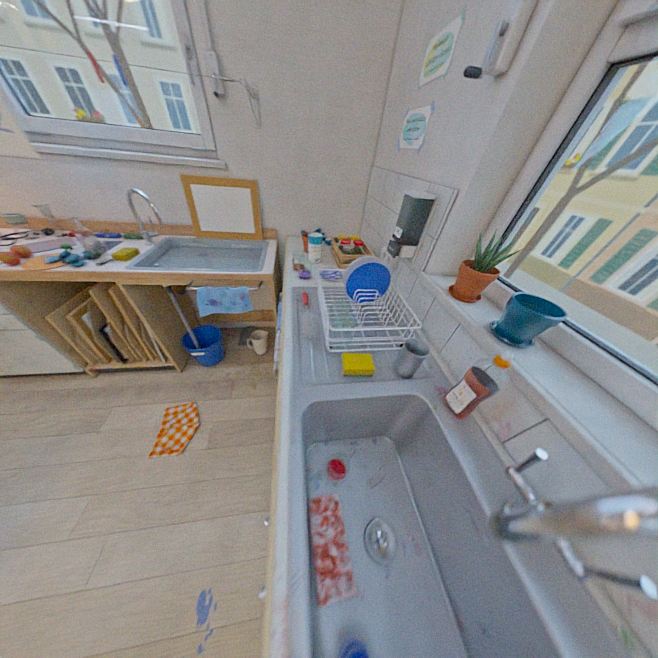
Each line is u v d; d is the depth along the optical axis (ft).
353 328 1.971
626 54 1.289
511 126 1.686
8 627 2.465
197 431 4.256
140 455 3.864
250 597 2.772
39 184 3.793
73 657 2.361
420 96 2.636
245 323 6.583
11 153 2.842
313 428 2.160
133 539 3.073
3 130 2.694
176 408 4.568
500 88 1.630
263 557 3.075
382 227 3.809
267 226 4.757
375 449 2.436
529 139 1.760
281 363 2.089
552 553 1.207
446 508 1.670
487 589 1.321
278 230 4.845
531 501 1.209
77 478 3.541
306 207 4.590
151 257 3.846
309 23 2.981
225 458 3.942
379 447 2.456
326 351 2.279
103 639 2.459
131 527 3.162
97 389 4.746
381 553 1.802
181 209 4.327
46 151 3.478
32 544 2.956
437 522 1.771
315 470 2.228
